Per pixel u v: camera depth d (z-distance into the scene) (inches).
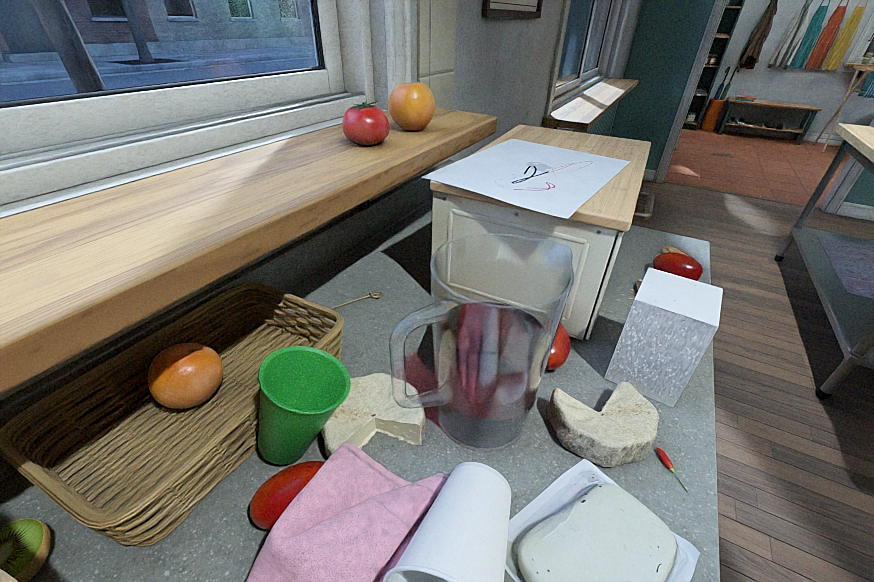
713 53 219.51
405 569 10.67
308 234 26.92
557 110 74.15
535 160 25.07
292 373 16.19
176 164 18.98
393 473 16.13
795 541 48.54
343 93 30.33
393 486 15.30
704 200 141.05
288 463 15.90
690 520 14.94
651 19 132.68
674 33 131.63
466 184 21.17
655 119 145.81
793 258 107.68
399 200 34.83
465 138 26.54
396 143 23.12
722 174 165.97
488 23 41.23
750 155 191.33
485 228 21.86
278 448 15.01
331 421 16.49
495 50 44.59
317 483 13.45
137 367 18.14
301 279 26.94
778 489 53.92
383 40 28.40
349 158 20.52
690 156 186.95
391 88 29.97
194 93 21.18
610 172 23.52
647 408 17.46
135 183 16.83
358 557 12.21
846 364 62.86
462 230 22.61
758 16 205.01
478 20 39.22
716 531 14.65
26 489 15.19
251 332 22.59
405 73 30.77
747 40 211.26
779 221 127.77
